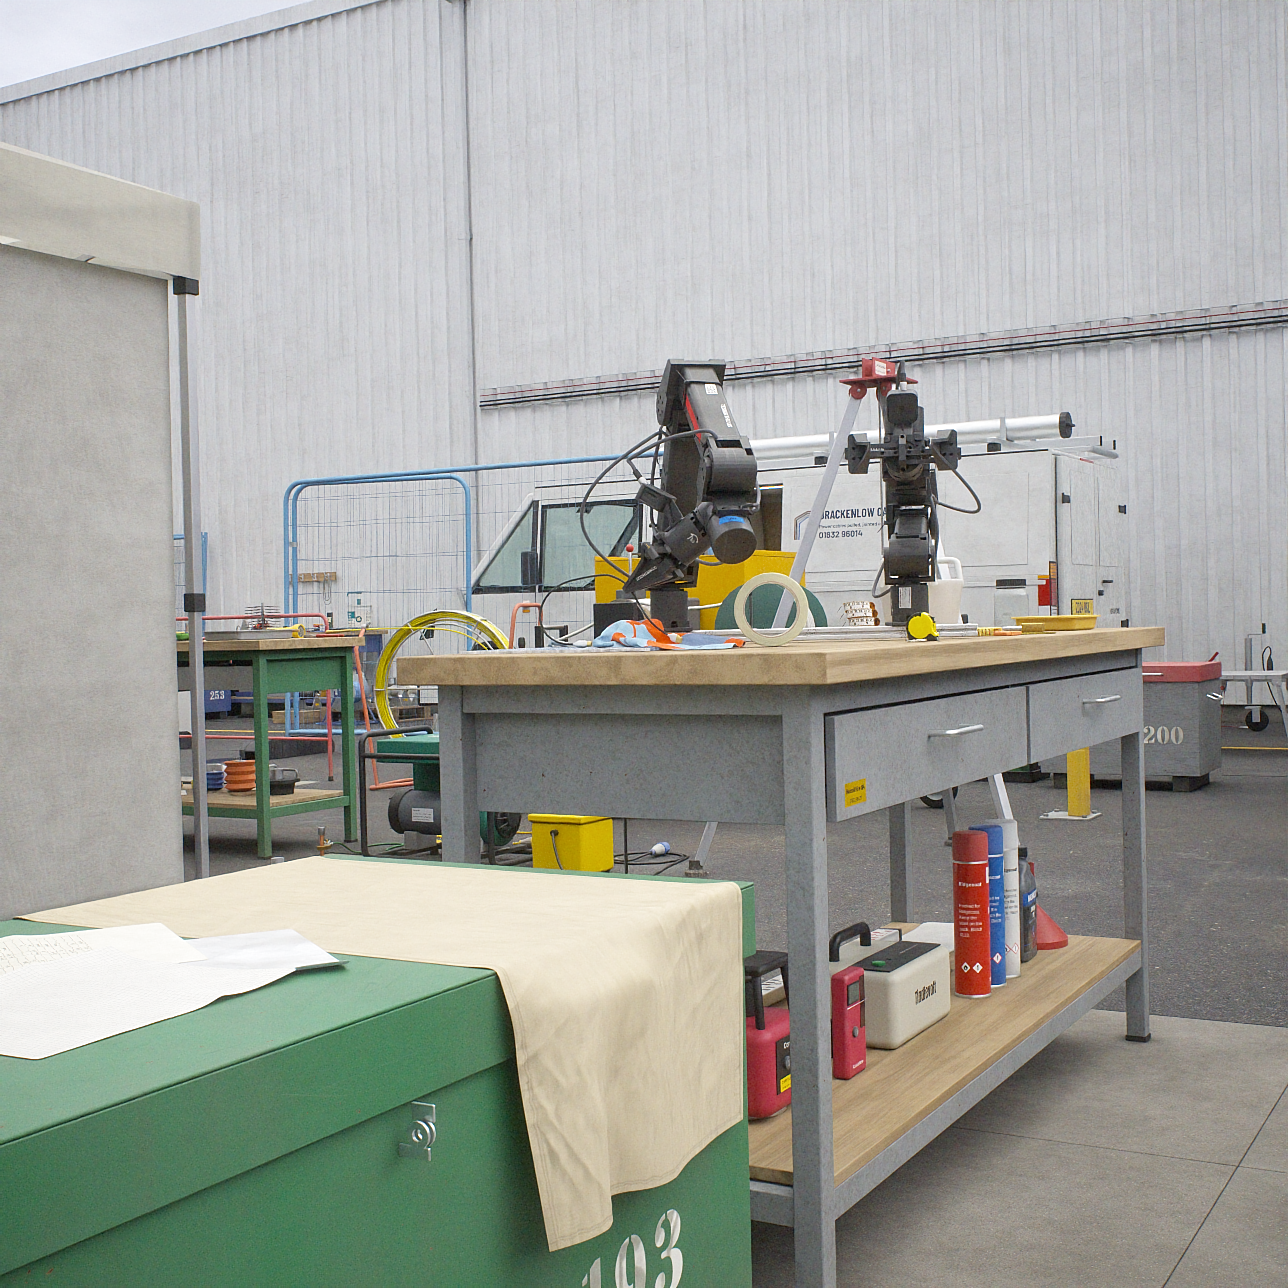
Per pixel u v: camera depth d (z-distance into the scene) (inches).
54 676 191.11
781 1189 81.31
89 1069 43.33
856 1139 86.57
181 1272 42.65
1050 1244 93.60
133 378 202.18
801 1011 79.62
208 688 267.02
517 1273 55.90
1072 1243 93.66
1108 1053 133.53
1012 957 123.57
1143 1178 104.03
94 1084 41.87
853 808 82.35
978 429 438.60
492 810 90.19
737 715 82.48
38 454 189.65
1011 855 123.51
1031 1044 109.68
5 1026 48.08
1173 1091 122.56
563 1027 55.50
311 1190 47.02
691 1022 65.25
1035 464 418.95
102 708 197.25
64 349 193.10
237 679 263.76
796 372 573.81
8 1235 37.64
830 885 220.18
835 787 80.58
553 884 71.87
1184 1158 107.65
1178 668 318.84
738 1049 69.38
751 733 82.11
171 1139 42.01
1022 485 420.04
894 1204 100.63
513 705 87.94
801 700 79.23
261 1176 45.27
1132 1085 124.39
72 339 194.14
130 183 200.81
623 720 85.84
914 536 104.18
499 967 54.83
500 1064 55.22
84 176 192.75
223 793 278.29
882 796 85.73
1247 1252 91.63
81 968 55.59
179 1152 42.24
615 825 290.37
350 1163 48.51
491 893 69.88
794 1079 79.90
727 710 81.48
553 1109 55.05
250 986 52.32
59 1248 38.89
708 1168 67.99
